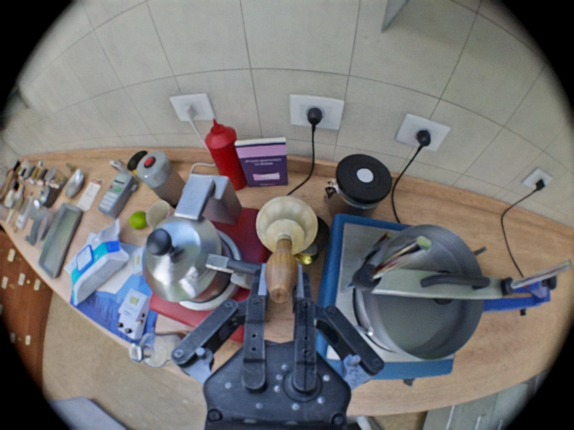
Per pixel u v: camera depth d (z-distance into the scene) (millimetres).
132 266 503
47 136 621
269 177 569
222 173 533
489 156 383
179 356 93
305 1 224
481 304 217
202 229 252
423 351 244
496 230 513
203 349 102
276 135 528
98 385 898
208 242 246
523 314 338
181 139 596
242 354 104
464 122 338
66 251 521
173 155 648
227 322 125
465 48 205
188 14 249
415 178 540
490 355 339
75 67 310
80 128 568
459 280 175
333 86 369
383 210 564
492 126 310
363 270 212
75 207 579
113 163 627
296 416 74
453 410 586
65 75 324
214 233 259
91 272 419
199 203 265
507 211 509
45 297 1109
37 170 624
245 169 533
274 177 570
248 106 454
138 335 400
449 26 186
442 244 304
